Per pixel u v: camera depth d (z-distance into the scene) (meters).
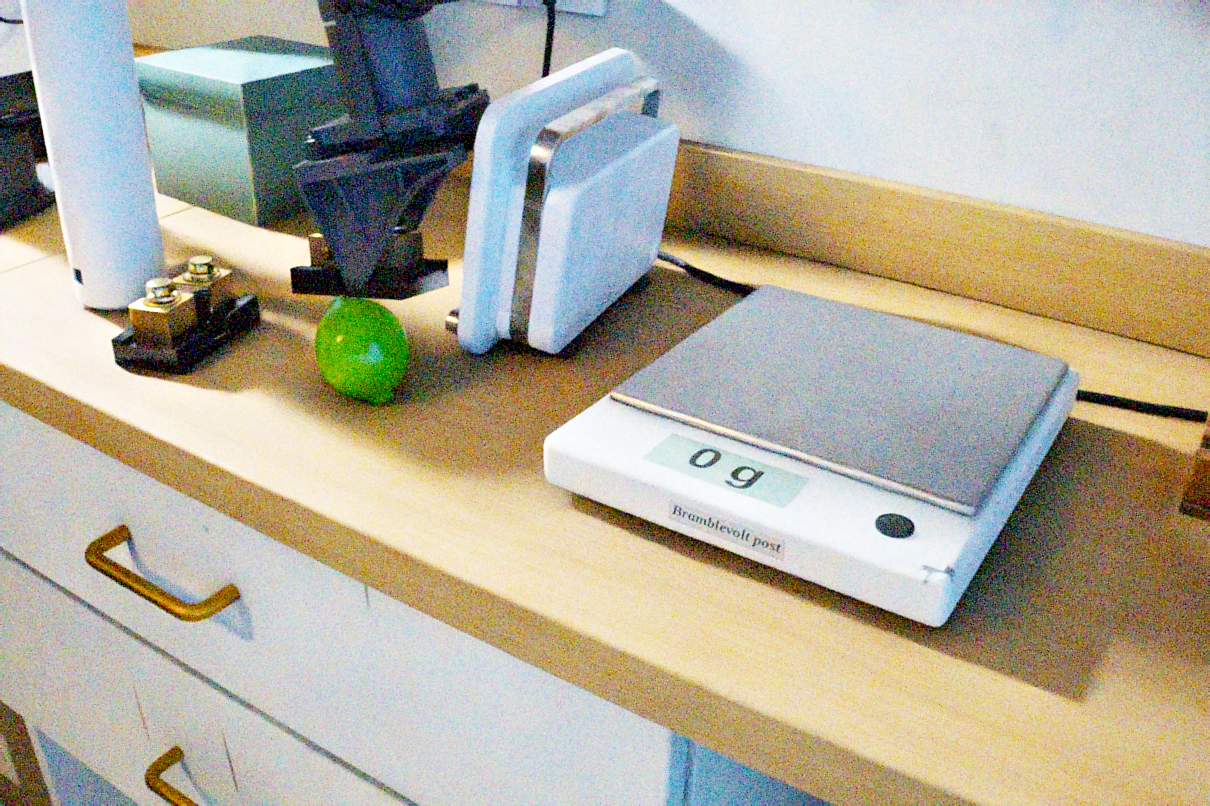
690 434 0.563
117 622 0.817
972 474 0.523
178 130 0.934
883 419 0.568
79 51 0.679
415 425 0.634
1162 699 0.447
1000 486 0.526
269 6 1.120
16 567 0.876
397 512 0.558
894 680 0.457
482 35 0.989
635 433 0.563
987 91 0.770
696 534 0.527
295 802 0.756
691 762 0.545
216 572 0.691
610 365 0.705
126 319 0.753
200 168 0.934
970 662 0.467
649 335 0.745
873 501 0.513
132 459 0.645
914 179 0.824
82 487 0.752
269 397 0.660
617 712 0.530
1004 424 0.566
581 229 0.667
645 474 0.533
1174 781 0.407
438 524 0.549
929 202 0.802
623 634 0.480
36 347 0.713
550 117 0.689
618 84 0.777
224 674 0.739
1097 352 0.738
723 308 0.787
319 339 0.635
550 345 0.688
